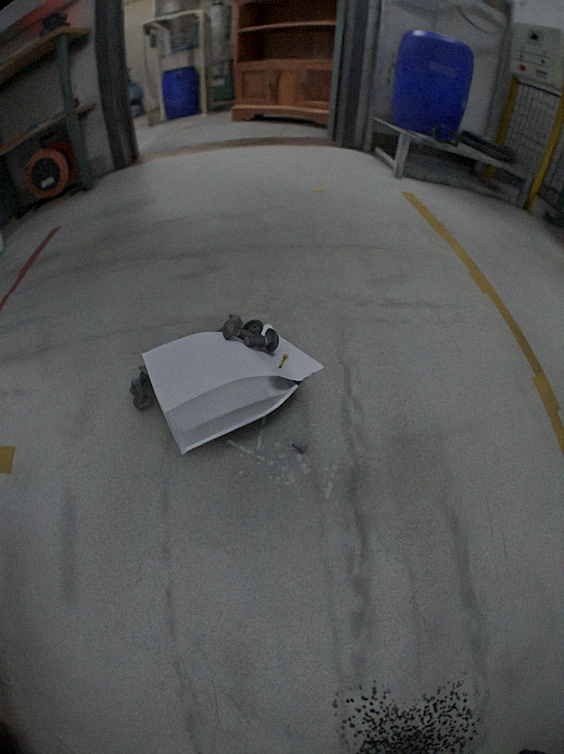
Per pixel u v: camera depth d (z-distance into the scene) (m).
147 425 0.382
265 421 0.396
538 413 0.414
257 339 0.383
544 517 0.314
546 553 0.282
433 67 0.566
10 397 0.385
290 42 1.168
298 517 0.330
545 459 0.366
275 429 0.390
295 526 0.323
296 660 0.231
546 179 1.197
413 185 0.927
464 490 0.347
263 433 0.386
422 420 0.404
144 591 0.262
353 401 0.417
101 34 0.398
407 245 0.654
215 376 0.305
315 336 0.478
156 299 0.517
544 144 0.980
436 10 0.439
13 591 0.209
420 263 0.614
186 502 0.331
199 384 0.295
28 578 0.231
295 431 0.390
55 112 0.659
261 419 0.397
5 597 0.197
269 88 1.352
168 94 1.827
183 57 2.912
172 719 0.160
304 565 0.298
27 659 0.147
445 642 0.233
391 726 0.165
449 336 0.495
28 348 0.448
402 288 0.558
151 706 0.167
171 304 0.510
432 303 0.540
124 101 0.838
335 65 0.938
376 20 0.563
